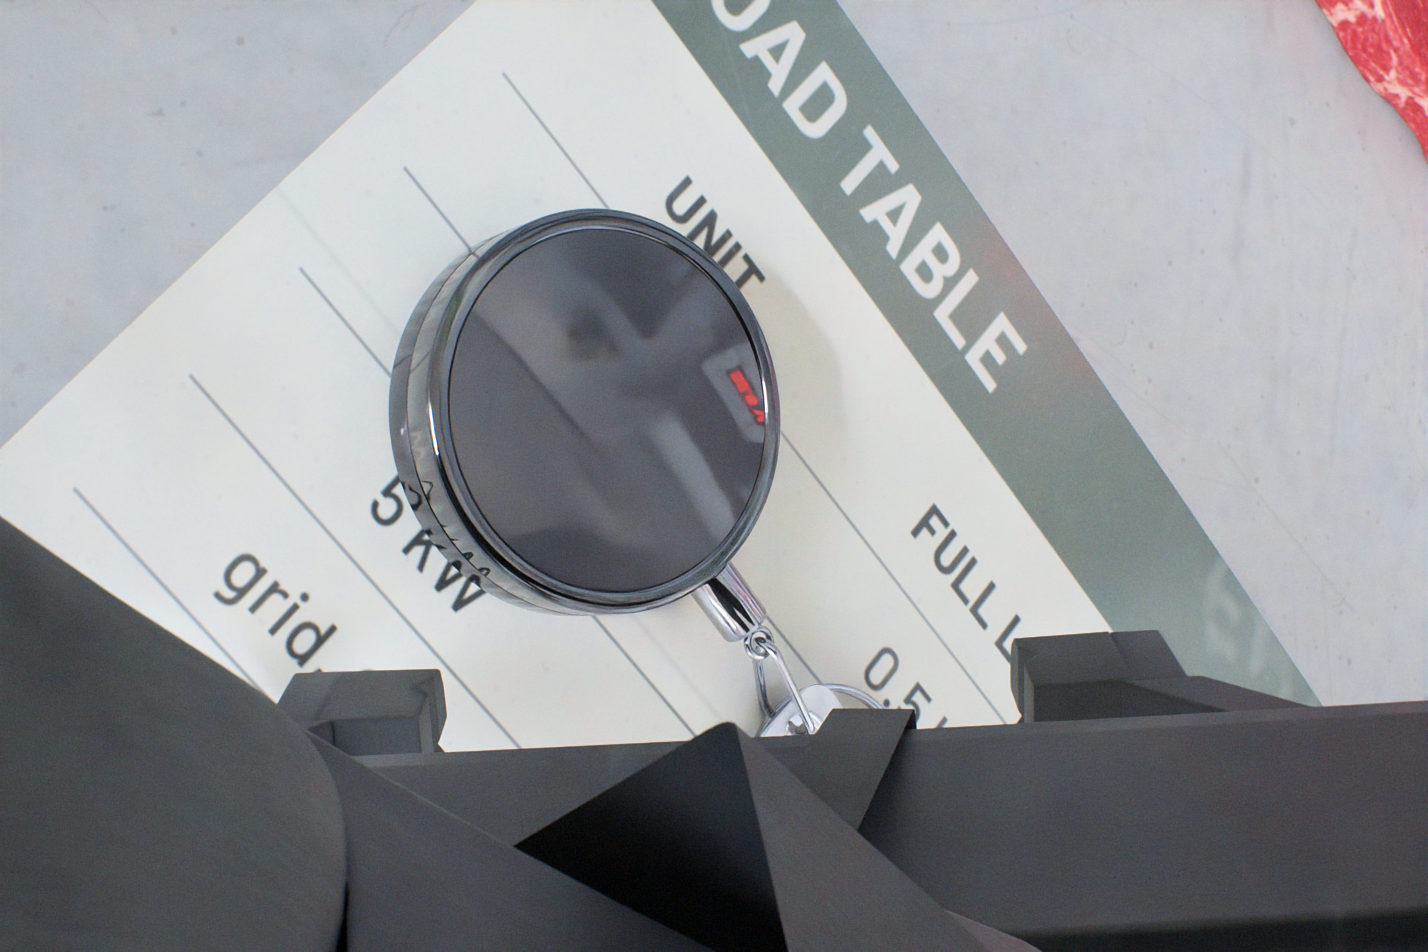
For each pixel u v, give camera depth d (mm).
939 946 58
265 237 228
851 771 143
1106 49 296
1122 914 133
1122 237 296
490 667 241
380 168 236
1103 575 292
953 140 280
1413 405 329
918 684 274
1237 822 144
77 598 55
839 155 270
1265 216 312
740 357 244
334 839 52
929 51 279
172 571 222
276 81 230
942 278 278
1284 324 314
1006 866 140
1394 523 326
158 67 222
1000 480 282
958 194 280
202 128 225
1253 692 192
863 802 133
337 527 232
